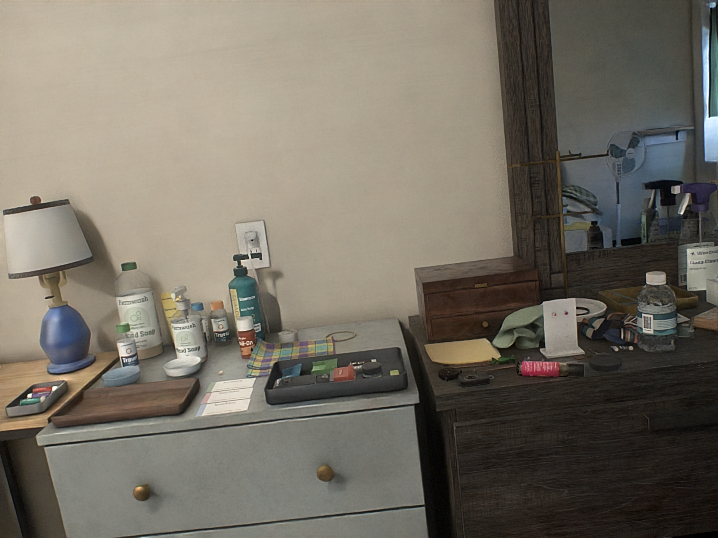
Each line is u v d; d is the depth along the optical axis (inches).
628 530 40.34
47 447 40.66
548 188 54.26
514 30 50.97
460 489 39.73
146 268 57.87
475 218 57.15
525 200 53.75
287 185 56.45
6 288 58.16
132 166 56.01
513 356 42.90
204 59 54.23
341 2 53.37
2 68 54.23
